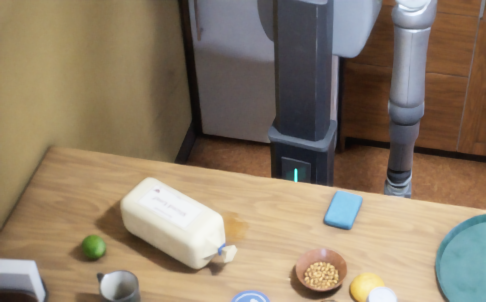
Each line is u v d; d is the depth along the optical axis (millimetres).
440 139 3403
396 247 2039
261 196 2145
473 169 3515
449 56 3124
